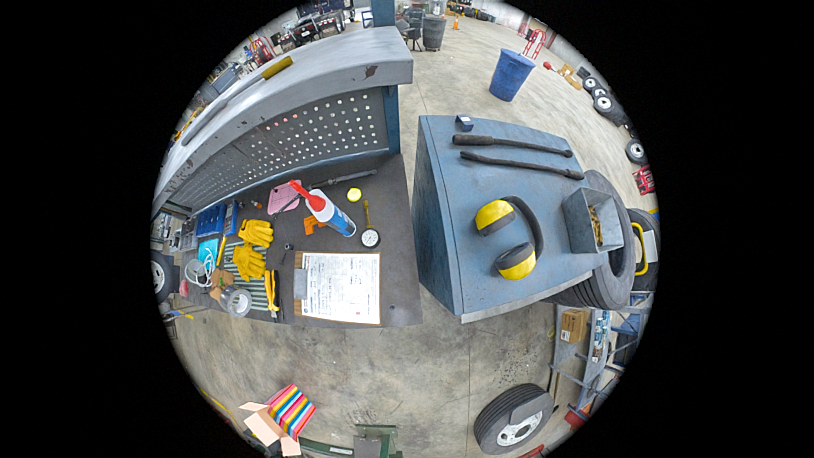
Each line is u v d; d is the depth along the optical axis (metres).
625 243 0.498
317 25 2.129
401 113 1.678
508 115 1.732
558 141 0.423
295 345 1.160
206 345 1.032
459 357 1.153
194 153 0.088
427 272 0.687
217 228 0.462
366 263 0.466
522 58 1.021
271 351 1.128
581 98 2.430
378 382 1.107
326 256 0.471
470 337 1.189
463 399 1.050
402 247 0.480
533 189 0.369
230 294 0.339
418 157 0.563
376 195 0.514
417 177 0.667
